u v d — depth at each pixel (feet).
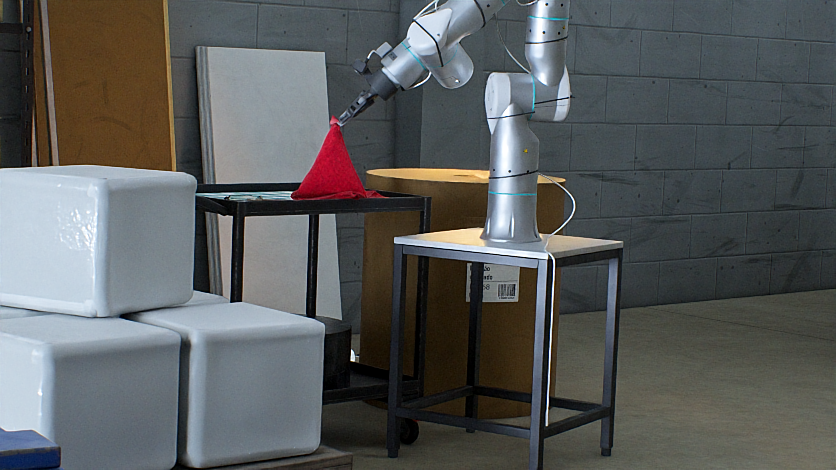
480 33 20.607
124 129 17.505
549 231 15.916
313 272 15.620
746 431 15.645
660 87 23.669
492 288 15.584
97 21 17.345
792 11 25.492
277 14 19.159
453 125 20.466
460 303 15.568
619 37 23.000
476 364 15.034
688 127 24.162
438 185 15.499
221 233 18.374
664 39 23.620
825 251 26.694
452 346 15.612
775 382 18.274
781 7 25.304
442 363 15.634
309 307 15.647
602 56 22.814
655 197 23.840
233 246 13.128
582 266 22.979
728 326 22.312
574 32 22.406
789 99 25.669
